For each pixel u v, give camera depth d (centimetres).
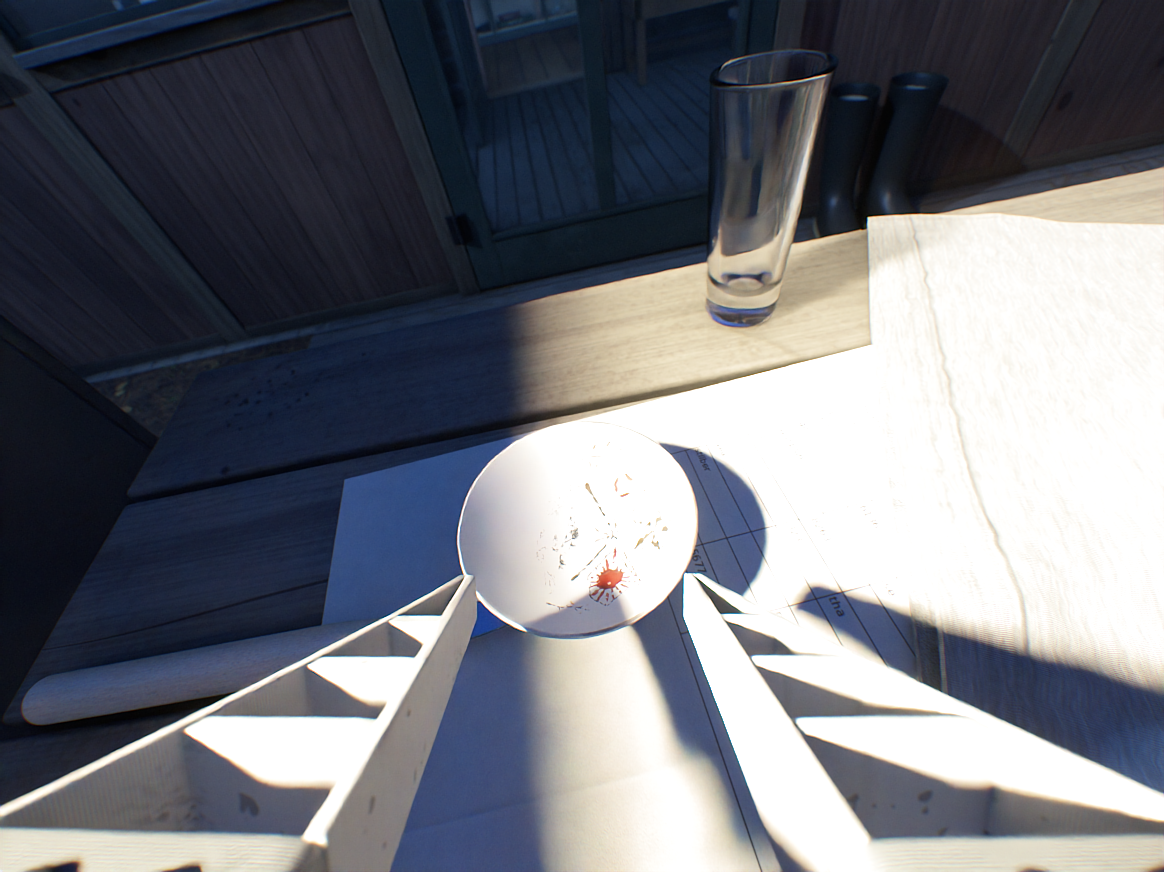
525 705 14.0
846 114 115.8
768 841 11.2
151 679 14.9
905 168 124.2
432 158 122.6
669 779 12.3
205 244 135.1
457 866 11.9
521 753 13.3
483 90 289.4
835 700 7.5
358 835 5.2
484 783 12.9
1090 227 23.5
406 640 9.1
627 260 152.2
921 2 112.5
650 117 236.8
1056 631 12.3
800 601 14.7
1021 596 12.7
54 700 15.1
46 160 115.2
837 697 7.5
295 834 6.3
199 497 22.1
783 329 22.9
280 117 114.9
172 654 15.6
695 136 210.9
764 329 23.1
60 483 28.4
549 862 11.6
